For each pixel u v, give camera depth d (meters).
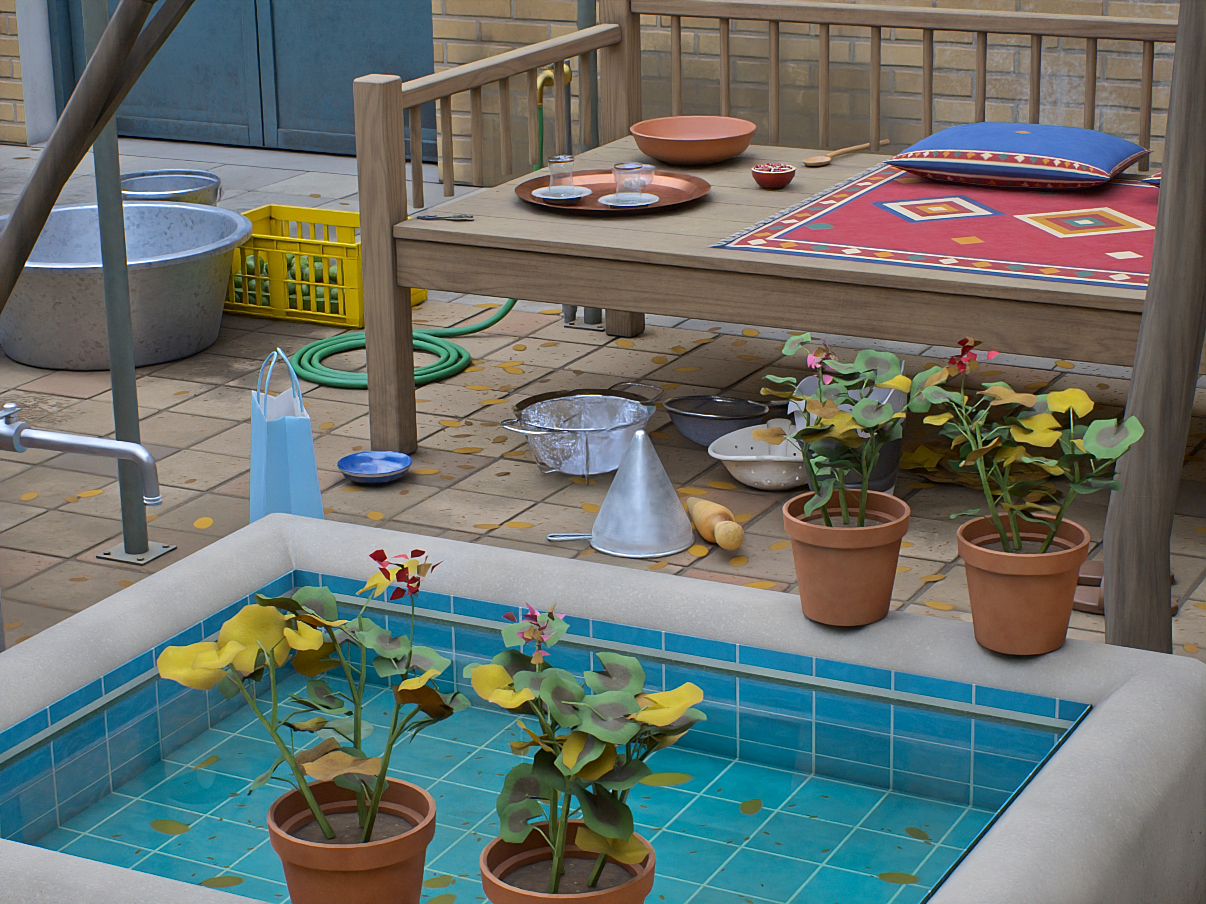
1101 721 2.845
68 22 8.295
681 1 5.601
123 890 2.508
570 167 5.402
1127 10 6.501
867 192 5.076
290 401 4.651
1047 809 2.638
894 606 4.250
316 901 2.330
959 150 5.084
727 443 4.906
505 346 5.853
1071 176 4.975
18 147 8.236
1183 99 3.248
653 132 5.501
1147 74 5.188
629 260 4.697
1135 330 4.302
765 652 3.159
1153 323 3.345
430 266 4.910
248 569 3.410
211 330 5.846
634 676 2.224
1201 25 3.208
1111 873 2.601
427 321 6.057
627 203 4.984
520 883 2.276
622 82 5.706
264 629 2.371
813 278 4.538
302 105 7.988
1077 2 6.554
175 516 4.763
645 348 5.794
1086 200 4.971
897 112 6.858
